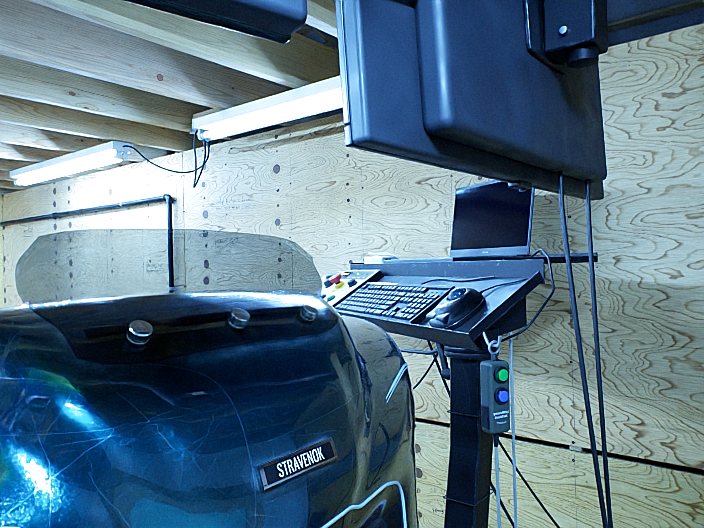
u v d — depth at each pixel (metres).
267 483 0.490
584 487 1.755
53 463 0.422
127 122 2.783
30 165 3.335
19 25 1.659
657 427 1.627
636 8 5.155
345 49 0.496
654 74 1.623
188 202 3.018
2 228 4.565
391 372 0.791
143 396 0.469
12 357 0.445
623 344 1.680
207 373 0.520
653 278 1.628
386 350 0.840
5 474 0.408
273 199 2.609
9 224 4.479
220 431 0.486
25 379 0.438
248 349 0.572
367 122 0.484
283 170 2.566
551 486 1.818
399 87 0.526
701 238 1.555
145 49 1.971
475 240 1.709
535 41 0.711
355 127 0.489
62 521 0.407
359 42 0.486
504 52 0.646
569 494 1.783
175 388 0.490
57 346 0.465
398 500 0.719
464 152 0.620
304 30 6.207
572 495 1.778
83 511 0.417
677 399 1.595
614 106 1.689
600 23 0.712
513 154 0.680
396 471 0.710
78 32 1.791
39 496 0.409
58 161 3.113
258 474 0.490
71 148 2.971
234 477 0.478
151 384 0.480
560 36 0.719
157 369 0.494
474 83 0.579
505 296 1.111
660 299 1.618
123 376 0.471
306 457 0.532
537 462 1.846
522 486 1.878
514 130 0.652
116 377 0.467
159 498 0.441
